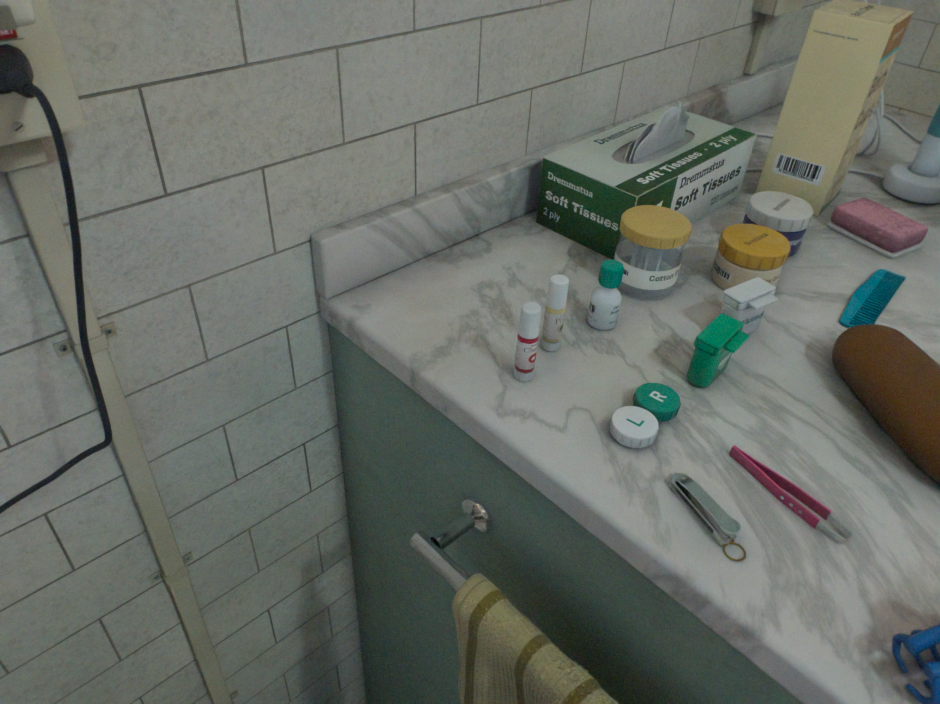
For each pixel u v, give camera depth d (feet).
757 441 1.709
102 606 2.155
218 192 1.749
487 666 1.772
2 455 1.699
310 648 3.123
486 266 2.271
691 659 1.545
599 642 1.797
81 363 1.696
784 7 3.012
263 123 1.742
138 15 1.440
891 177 2.782
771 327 2.076
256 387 2.150
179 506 2.171
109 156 1.533
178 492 2.140
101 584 2.109
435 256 2.306
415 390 1.914
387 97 1.960
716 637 1.454
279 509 2.508
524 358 1.790
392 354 1.929
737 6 2.971
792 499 1.538
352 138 1.946
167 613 2.371
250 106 1.698
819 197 2.597
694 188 2.419
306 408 2.348
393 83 1.952
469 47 2.076
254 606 2.687
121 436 1.855
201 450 2.121
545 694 1.624
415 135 2.097
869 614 1.362
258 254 1.919
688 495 1.542
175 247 1.741
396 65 1.930
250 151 1.754
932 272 2.355
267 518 2.487
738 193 2.725
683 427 1.736
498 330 2.010
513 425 1.716
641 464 1.635
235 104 1.670
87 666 2.236
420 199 2.185
